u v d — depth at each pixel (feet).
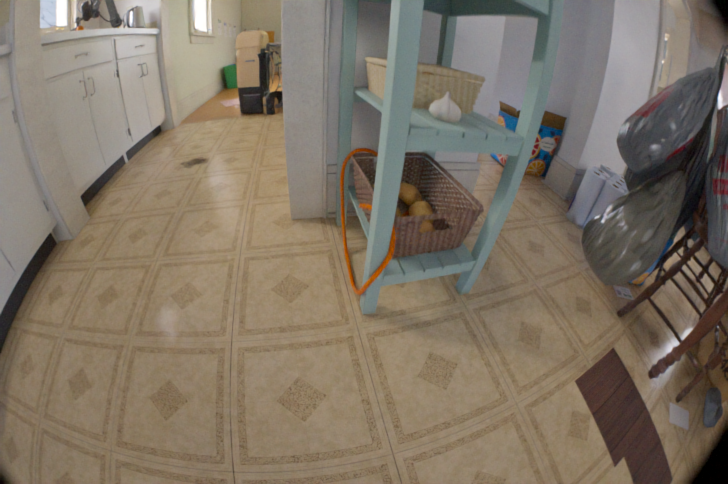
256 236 2.809
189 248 2.584
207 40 8.518
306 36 1.903
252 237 2.792
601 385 1.336
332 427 1.369
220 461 1.079
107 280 2.068
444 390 1.572
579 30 2.934
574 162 3.671
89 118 2.806
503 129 1.436
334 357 1.787
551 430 1.168
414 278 1.964
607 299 2.101
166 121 6.115
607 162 3.767
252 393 1.505
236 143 5.082
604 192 2.747
